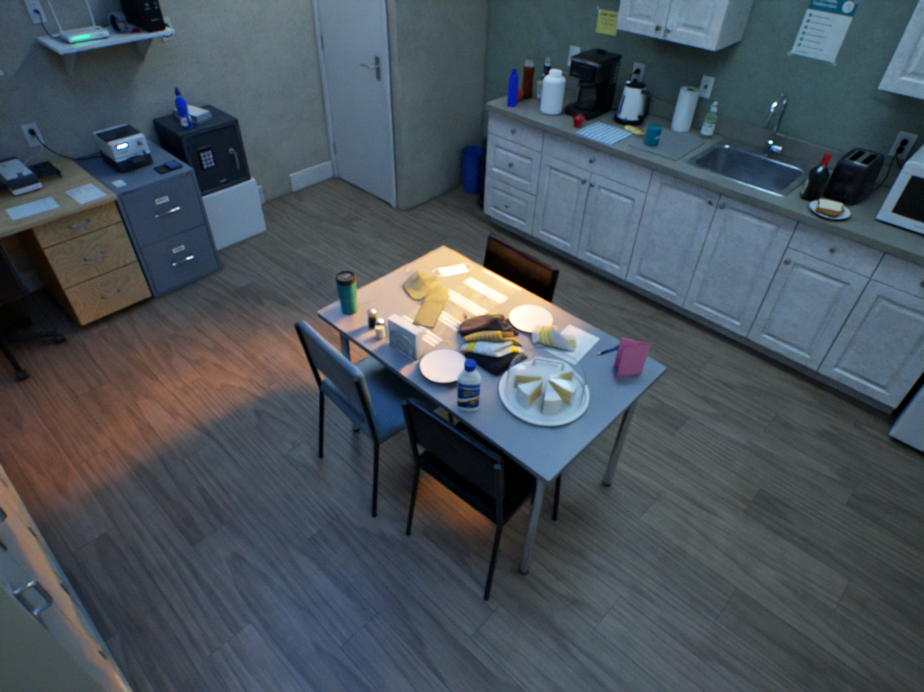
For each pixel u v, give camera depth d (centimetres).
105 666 178.2
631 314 373.7
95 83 351.4
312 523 259.0
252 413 305.9
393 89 408.6
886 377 296.7
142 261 359.0
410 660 217.7
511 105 383.7
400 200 462.4
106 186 336.1
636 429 302.8
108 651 206.7
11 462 280.1
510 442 199.5
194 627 225.0
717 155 346.9
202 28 379.4
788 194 300.6
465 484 218.6
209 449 288.1
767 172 334.7
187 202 361.8
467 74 444.7
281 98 441.3
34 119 338.3
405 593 236.5
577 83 404.9
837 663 219.8
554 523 261.3
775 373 335.9
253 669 214.4
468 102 459.7
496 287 265.4
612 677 214.7
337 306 253.0
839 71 301.6
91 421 299.8
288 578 240.2
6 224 297.6
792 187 306.0
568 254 416.9
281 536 254.1
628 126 360.1
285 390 318.6
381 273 402.0
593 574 244.0
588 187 367.3
